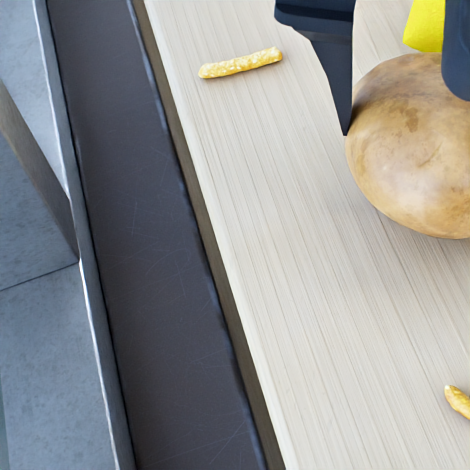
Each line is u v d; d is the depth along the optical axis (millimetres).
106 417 515
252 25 579
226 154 522
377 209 475
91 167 677
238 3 594
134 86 717
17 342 559
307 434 413
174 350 570
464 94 309
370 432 407
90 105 716
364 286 451
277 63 554
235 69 554
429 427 402
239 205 498
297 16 372
